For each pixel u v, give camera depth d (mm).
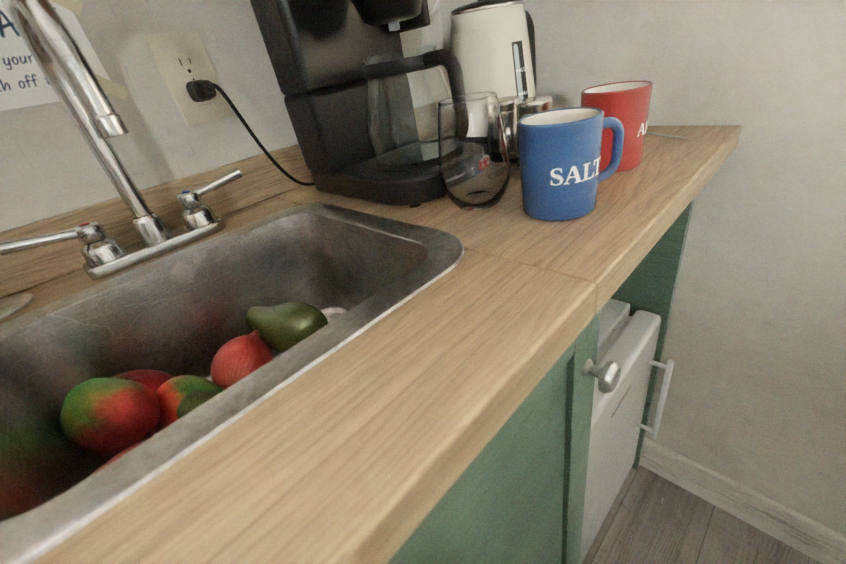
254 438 214
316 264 585
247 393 241
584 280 296
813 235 580
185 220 520
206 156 586
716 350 772
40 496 265
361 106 564
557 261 324
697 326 775
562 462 453
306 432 212
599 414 605
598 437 639
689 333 794
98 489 198
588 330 367
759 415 776
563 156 349
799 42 496
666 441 980
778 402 738
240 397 239
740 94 559
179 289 473
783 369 702
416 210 486
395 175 494
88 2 456
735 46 538
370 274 500
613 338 748
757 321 693
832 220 557
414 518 186
